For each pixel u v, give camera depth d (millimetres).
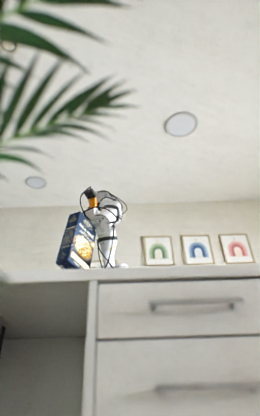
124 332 625
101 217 1169
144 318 641
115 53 2489
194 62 2567
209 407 545
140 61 2548
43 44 381
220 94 2820
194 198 4088
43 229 3915
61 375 1026
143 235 3837
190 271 700
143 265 3585
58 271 705
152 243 3750
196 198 4089
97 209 1592
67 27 411
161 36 2390
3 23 365
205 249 3688
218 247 3716
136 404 549
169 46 2454
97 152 3368
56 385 1009
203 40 2423
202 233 3841
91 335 622
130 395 558
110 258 1532
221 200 4140
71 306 833
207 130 3158
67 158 3430
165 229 3886
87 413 542
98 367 586
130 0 2184
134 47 2454
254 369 580
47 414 961
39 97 411
